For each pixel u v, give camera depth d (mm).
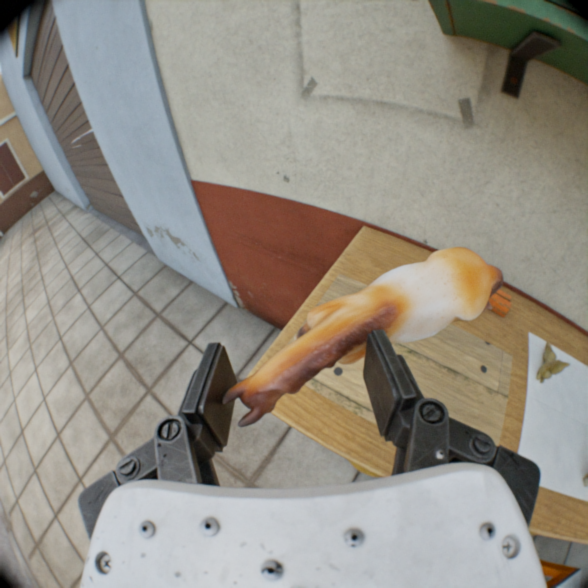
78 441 945
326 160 493
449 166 350
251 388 94
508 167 278
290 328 401
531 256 350
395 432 75
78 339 1407
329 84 347
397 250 509
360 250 512
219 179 738
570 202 230
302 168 544
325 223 635
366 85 317
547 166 227
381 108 339
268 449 1004
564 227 264
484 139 274
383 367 83
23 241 2944
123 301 1616
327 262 749
